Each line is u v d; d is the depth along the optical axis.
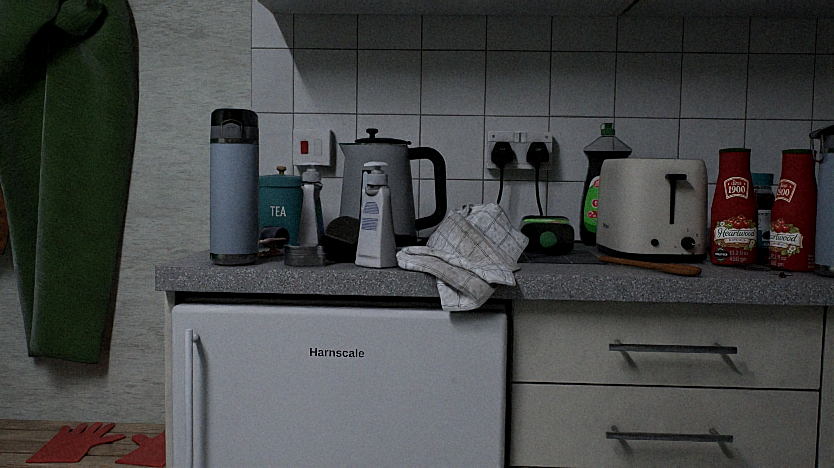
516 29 1.866
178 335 1.316
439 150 1.895
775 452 1.328
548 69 1.870
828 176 1.296
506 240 1.424
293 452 1.322
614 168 1.557
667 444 1.335
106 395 1.973
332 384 1.311
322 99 1.897
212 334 1.313
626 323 1.323
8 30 1.730
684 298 1.276
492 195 1.897
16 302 1.966
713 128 1.864
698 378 1.324
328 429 1.316
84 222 1.874
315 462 1.321
